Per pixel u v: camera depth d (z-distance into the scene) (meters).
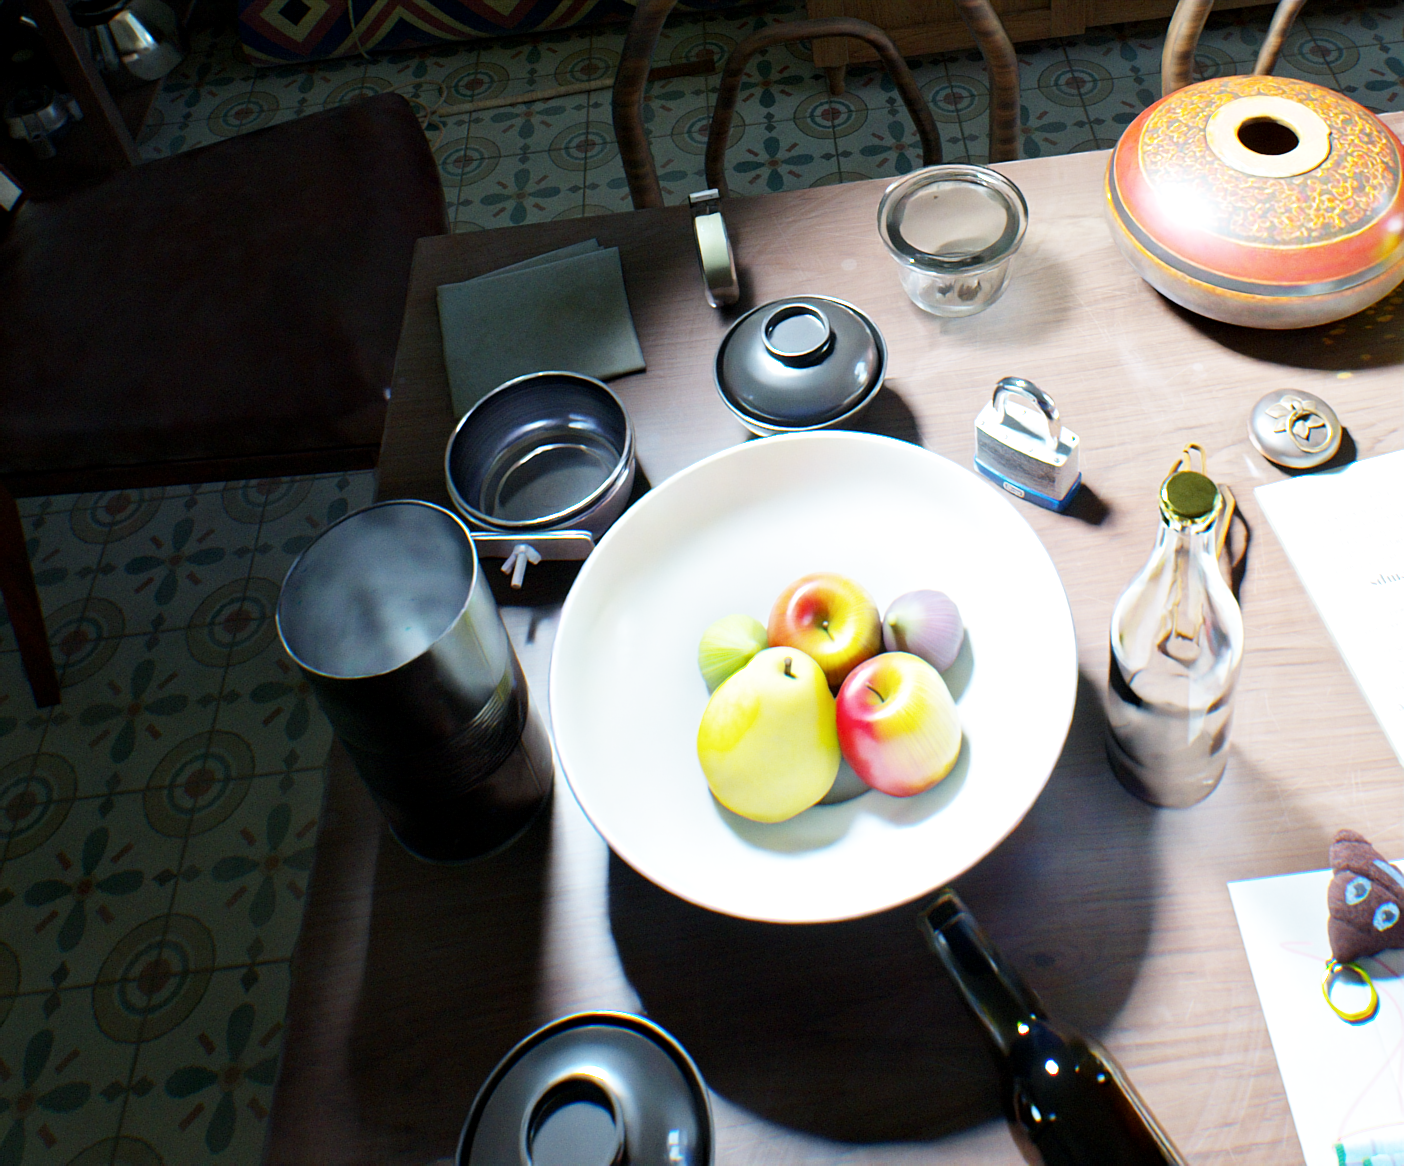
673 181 2.422
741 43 1.380
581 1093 0.692
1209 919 0.802
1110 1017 0.771
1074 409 1.063
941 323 1.136
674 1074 0.709
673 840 0.814
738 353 1.031
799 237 1.219
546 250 1.236
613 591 0.906
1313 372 1.068
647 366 1.131
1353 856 0.795
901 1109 0.749
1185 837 0.835
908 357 1.114
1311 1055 0.749
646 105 2.575
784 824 0.842
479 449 1.061
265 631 1.865
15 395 1.524
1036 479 0.993
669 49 2.688
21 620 1.702
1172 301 1.130
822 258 1.199
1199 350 1.093
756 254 1.210
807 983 0.797
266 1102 1.467
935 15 2.421
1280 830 0.833
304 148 1.741
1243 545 0.969
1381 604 0.924
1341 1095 0.735
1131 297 1.137
